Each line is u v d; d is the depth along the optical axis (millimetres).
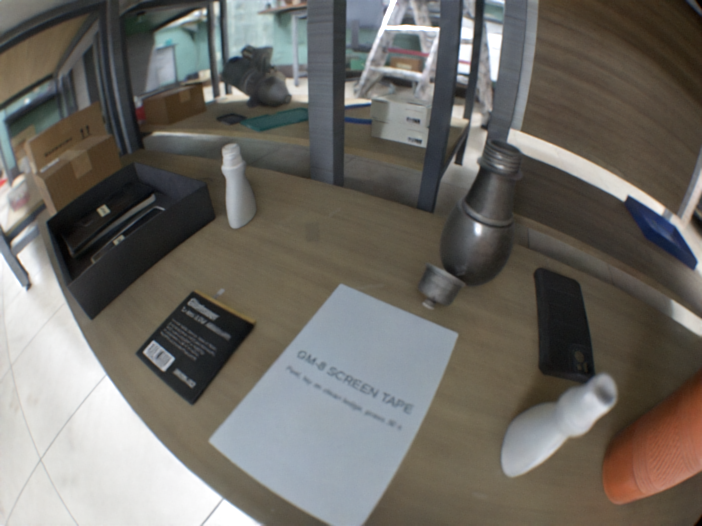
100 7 350
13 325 361
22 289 458
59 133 495
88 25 424
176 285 301
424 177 489
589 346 220
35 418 230
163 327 252
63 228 361
